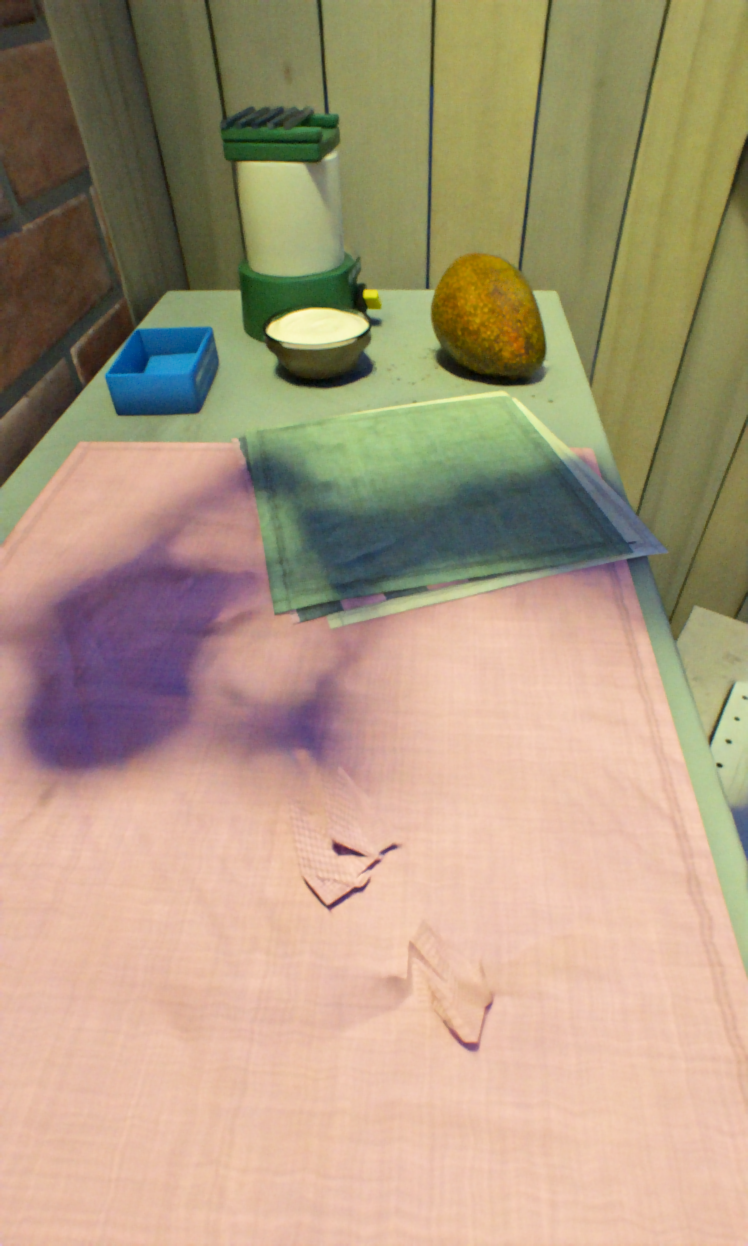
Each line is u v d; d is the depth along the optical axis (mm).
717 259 707
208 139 665
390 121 645
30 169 467
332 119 500
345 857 234
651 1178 173
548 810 248
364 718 280
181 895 229
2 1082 192
